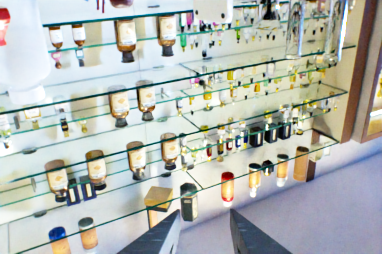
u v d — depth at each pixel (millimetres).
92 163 1564
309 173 2750
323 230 2273
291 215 2419
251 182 2142
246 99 2025
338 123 2329
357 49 2071
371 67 2158
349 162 2976
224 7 439
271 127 2208
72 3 1485
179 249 2165
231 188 2049
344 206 2487
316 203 2529
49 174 1492
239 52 1994
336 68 2240
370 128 2472
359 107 2304
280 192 2665
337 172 2889
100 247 2050
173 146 1720
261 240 138
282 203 2543
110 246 2083
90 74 1635
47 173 1494
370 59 2152
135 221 2102
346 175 2845
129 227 2097
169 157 1737
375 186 2693
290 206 2508
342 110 2274
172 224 155
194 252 2138
